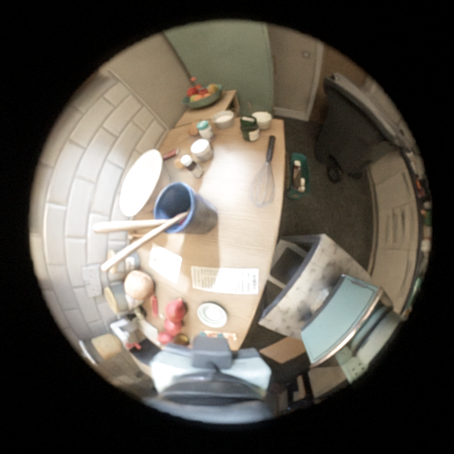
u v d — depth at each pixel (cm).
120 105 14.3
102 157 20.0
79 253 15.2
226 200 32.8
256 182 30.2
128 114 20.7
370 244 76.1
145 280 30.6
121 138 24.4
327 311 18.9
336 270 28.4
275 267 88.4
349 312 11.4
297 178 95.5
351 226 90.4
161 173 27.1
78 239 15.5
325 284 28.8
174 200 25.9
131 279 26.8
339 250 29.3
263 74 28.7
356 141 38.5
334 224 97.8
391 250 34.1
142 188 37.9
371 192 80.8
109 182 26.9
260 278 27.8
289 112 116.6
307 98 75.6
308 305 29.0
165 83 24.8
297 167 89.5
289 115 122.8
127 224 13.4
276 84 72.9
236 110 60.1
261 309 40.8
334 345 7.5
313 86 49.1
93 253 22.1
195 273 31.9
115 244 33.7
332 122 52.6
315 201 106.9
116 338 13.9
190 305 30.9
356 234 86.7
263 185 31.0
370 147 28.1
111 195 29.3
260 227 29.7
